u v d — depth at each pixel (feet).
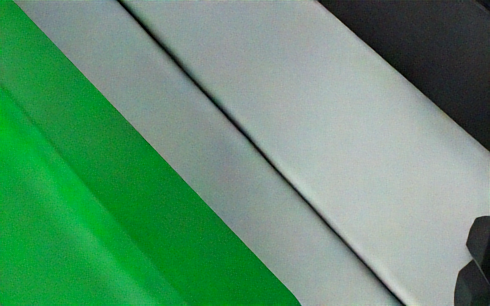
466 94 0.916
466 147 0.412
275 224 0.423
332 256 0.408
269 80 0.459
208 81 0.470
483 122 0.934
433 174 0.411
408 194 0.410
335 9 1.103
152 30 0.498
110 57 0.496
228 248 0.305
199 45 0.482
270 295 0.293
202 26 0.487
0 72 0.370
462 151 0.411
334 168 0.427
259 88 0.459
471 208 0.398
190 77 0.489
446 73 0.923
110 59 0.495
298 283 0.407
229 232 0.307
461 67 0.872
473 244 0.319
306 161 0.433
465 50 0.830
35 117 0.354
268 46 0.468
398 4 0.896
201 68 0.475
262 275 0.297
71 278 0.431
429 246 0.396
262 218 0.426
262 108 0.453
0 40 0.377
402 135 0.424
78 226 0.438
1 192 0.466
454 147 0.413
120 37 0.500
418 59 0.968
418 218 0.403
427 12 0.844
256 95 0.457
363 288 0.397
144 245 0.315
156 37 0.498
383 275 0.399
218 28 0.483
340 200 0.418
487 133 0.948
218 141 0.452
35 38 0.372
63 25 0.516
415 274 0.393
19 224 0.454
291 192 0.431
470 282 0.322
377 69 0.443
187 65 0.480
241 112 0.455
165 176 0.325
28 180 0.462
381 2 0.936
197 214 0.314
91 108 0.348
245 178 0.438
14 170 0.469
